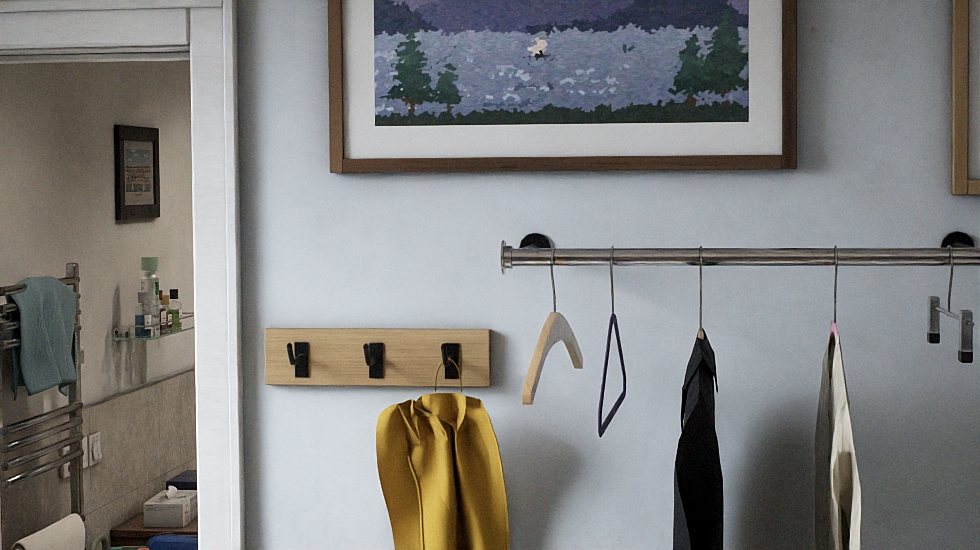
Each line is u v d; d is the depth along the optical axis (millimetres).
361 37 2661
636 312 2643
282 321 2720
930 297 2406
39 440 4214
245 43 2704
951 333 2581
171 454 5527
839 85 2583
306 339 2698
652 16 2598
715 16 2585
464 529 2664
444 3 2640
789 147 2575
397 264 2690
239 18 2703
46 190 4531
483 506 2642
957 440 2588
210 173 2703
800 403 2617
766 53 2579
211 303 2714
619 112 2613
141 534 4956
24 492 4362
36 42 2730
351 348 2689
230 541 2731
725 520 2642
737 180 2612
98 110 4908
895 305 2590
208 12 2689
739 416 2631
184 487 5289
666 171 2625
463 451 2620
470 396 2606
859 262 2289
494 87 2637
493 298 2672
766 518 2634
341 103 2664
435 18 2643
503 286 2669
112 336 5022
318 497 2728
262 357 2728
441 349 2591
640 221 2635
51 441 4538
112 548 4672
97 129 4901
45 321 4206
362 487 2718
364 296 2700
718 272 2623
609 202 2640
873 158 2582
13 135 4319
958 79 2536
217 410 2722
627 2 2602
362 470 2716
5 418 4271
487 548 2641
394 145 2663
